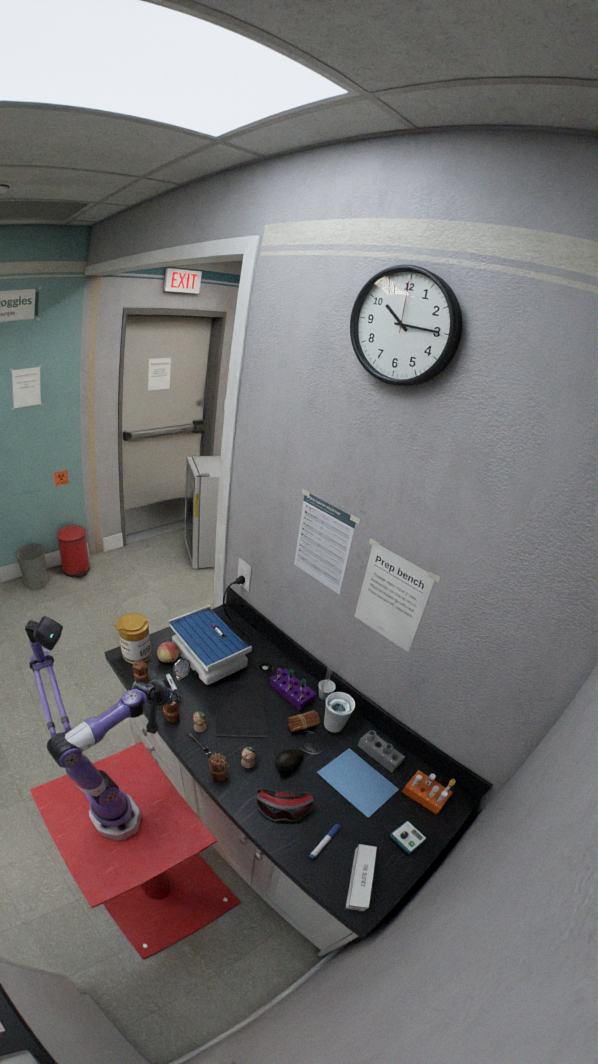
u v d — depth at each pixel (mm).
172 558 3689
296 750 1221
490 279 819
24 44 298
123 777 1069
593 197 594
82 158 1024
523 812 549
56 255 2224
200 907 1276
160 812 998
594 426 753
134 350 3168
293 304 1234
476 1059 78
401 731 1311
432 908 548
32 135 736
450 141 749
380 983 346
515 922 222
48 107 591
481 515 987
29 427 2651
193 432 3971
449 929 355
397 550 1186
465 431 966
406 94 610
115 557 3534
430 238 882
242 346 1425
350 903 774
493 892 345
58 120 685
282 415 1380
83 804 944
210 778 1109
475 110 608
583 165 576
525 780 770
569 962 112
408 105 659
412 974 295
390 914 945
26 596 2822
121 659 1459
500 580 986
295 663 1623
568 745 586
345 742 1315
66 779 998
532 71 396
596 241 629
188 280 3029
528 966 141
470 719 1125
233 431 1565
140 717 1541
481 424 934
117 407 3144
